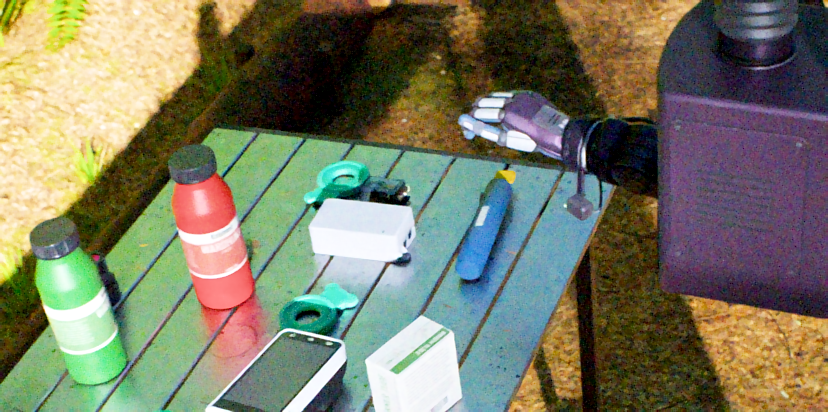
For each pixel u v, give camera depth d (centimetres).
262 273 173.7
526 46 347.5
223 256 163.0
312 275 170.8
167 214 185.1
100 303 155.8
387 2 363.3
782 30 104.6
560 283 162.8
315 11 338.5
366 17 348.5
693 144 107.4
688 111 105.7
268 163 190.5
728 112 104.2
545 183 177.7
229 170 191.6
